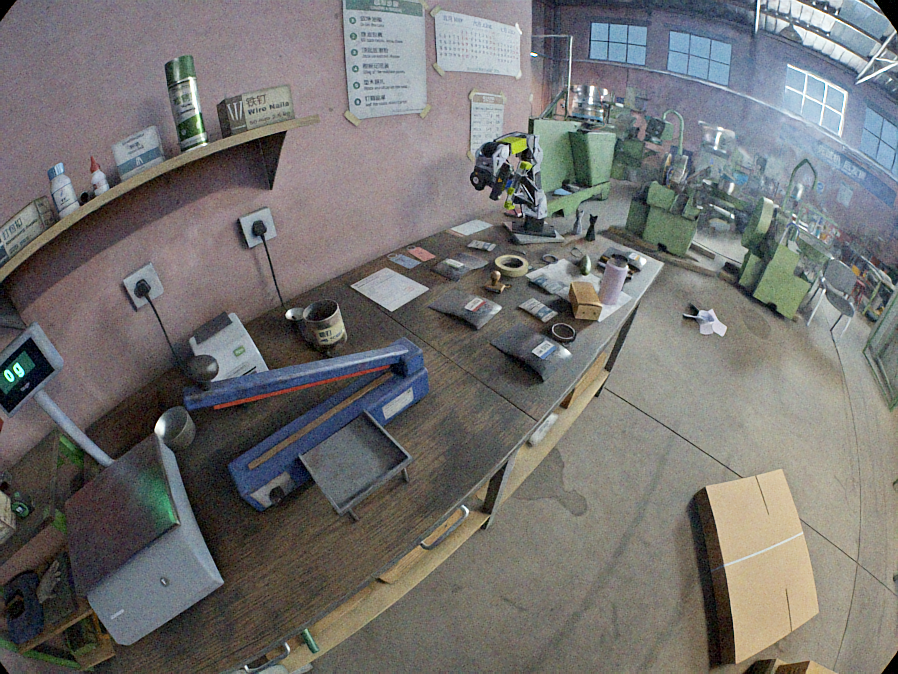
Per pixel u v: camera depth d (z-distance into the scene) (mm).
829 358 1714
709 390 1636
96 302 490
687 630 707
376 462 464
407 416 627
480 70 961
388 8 612
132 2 181
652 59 5242
